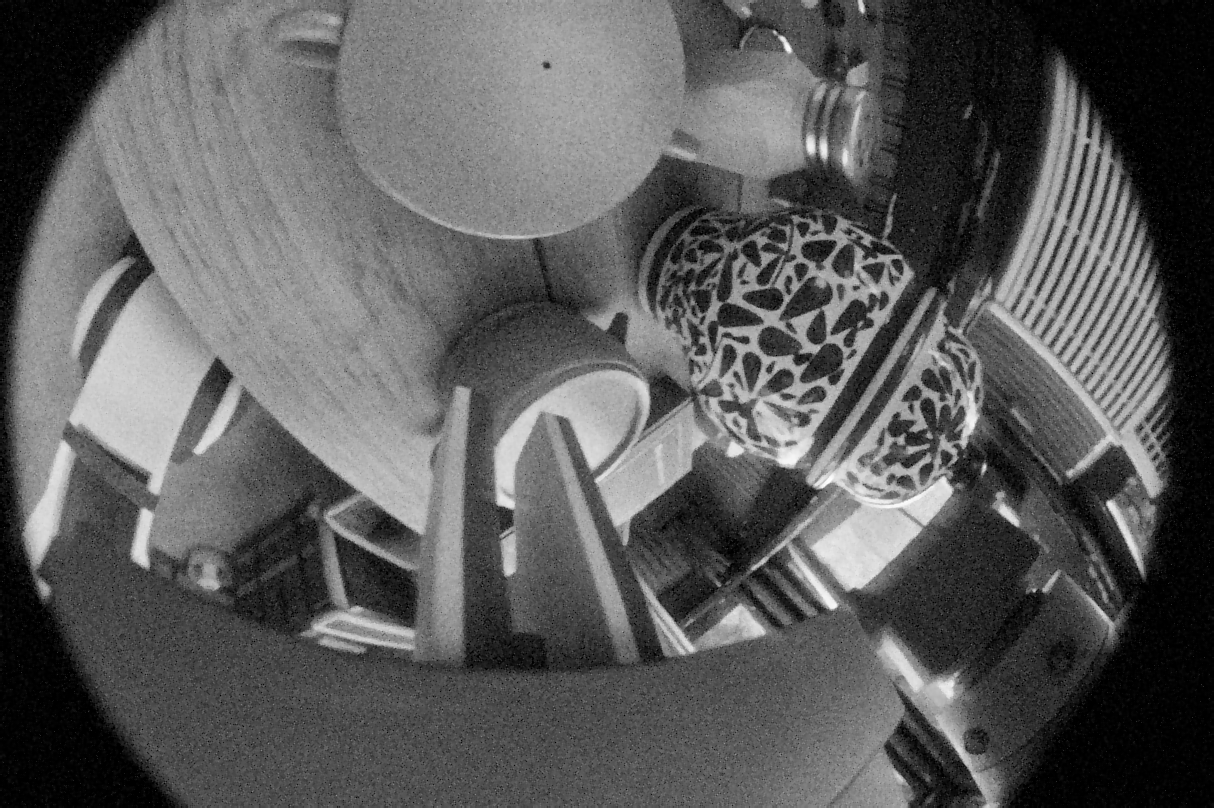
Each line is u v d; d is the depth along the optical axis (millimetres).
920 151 198
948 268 230
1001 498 90
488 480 51
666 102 77
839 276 95
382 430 158
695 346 145
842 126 69
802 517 667
